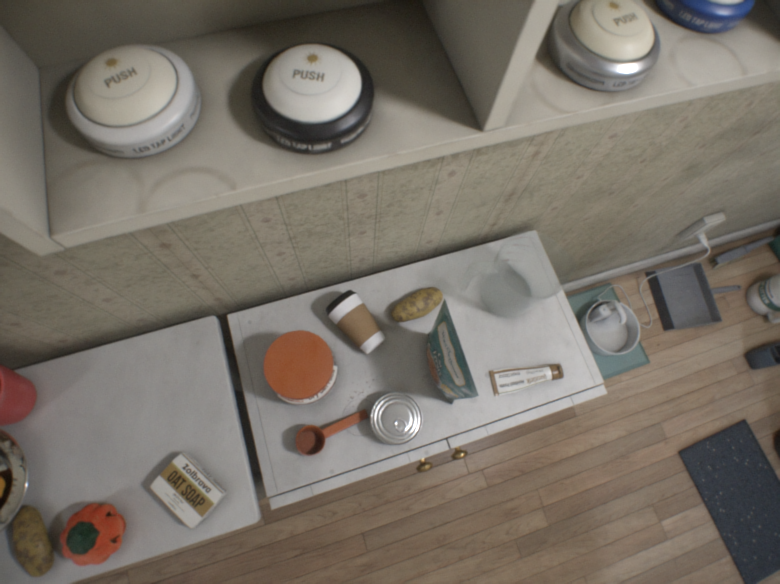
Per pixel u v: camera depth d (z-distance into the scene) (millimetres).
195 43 309
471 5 264
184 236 557
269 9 311
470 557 1396
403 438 725
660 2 345
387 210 663
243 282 740
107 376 741
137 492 687
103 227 264
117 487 688
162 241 552
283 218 592
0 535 655
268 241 637
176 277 651
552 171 712
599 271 1596
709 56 336
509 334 828
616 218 1058
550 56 325
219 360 761
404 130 295
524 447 1515
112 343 760
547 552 1413
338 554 1377
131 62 260
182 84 272
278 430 750
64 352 776
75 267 543
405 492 1447
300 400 699
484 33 259
